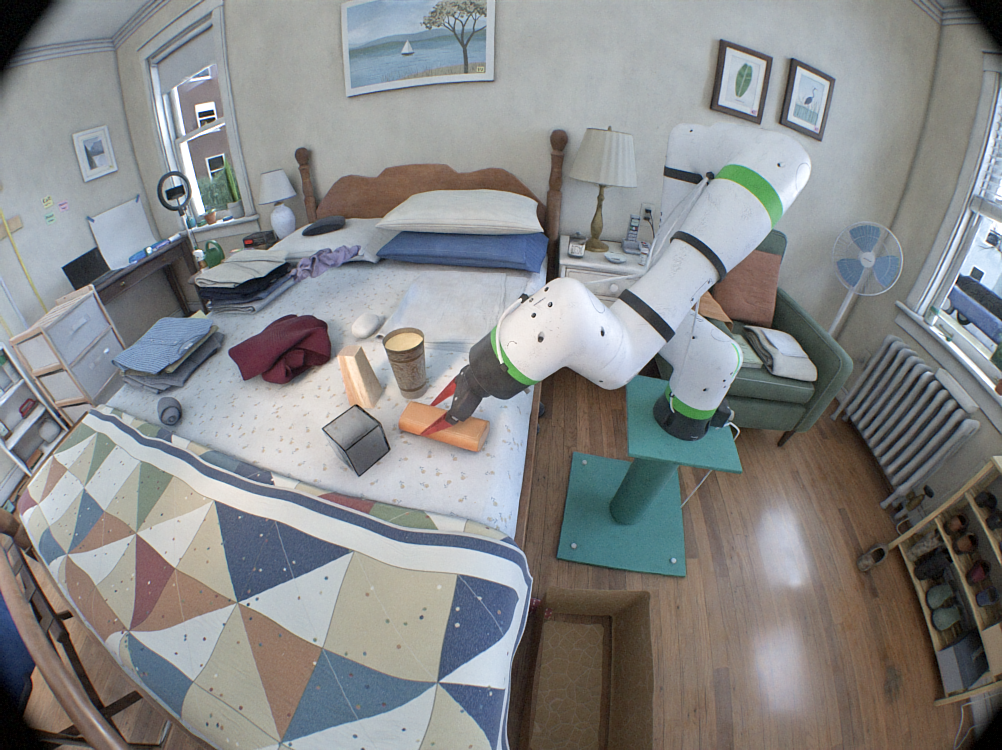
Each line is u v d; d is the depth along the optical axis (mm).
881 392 1126
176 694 182
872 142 845
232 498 438
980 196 446
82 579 232
